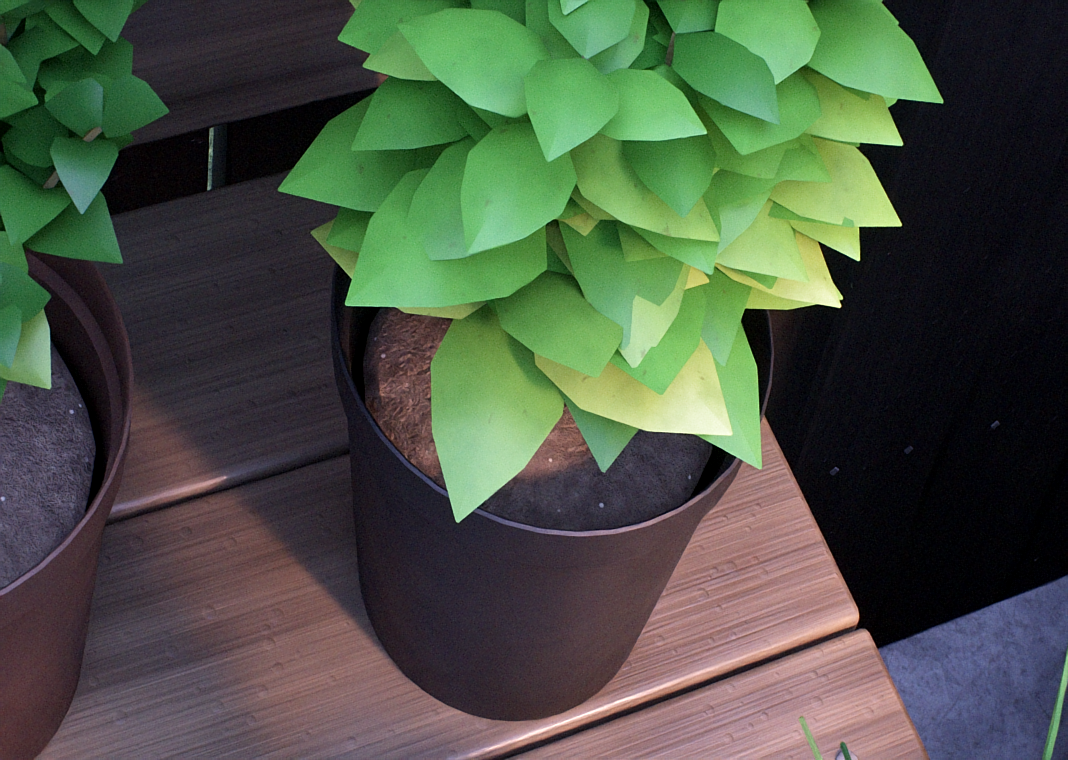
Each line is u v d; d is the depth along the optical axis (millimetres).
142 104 445
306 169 496
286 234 700
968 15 1032
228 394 662
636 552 538
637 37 464
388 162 496
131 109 445
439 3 485
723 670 638
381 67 472
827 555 664
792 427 1242
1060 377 1345
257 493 644
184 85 695
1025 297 1253
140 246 688
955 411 1332
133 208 879
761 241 496
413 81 482
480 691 601
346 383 540
